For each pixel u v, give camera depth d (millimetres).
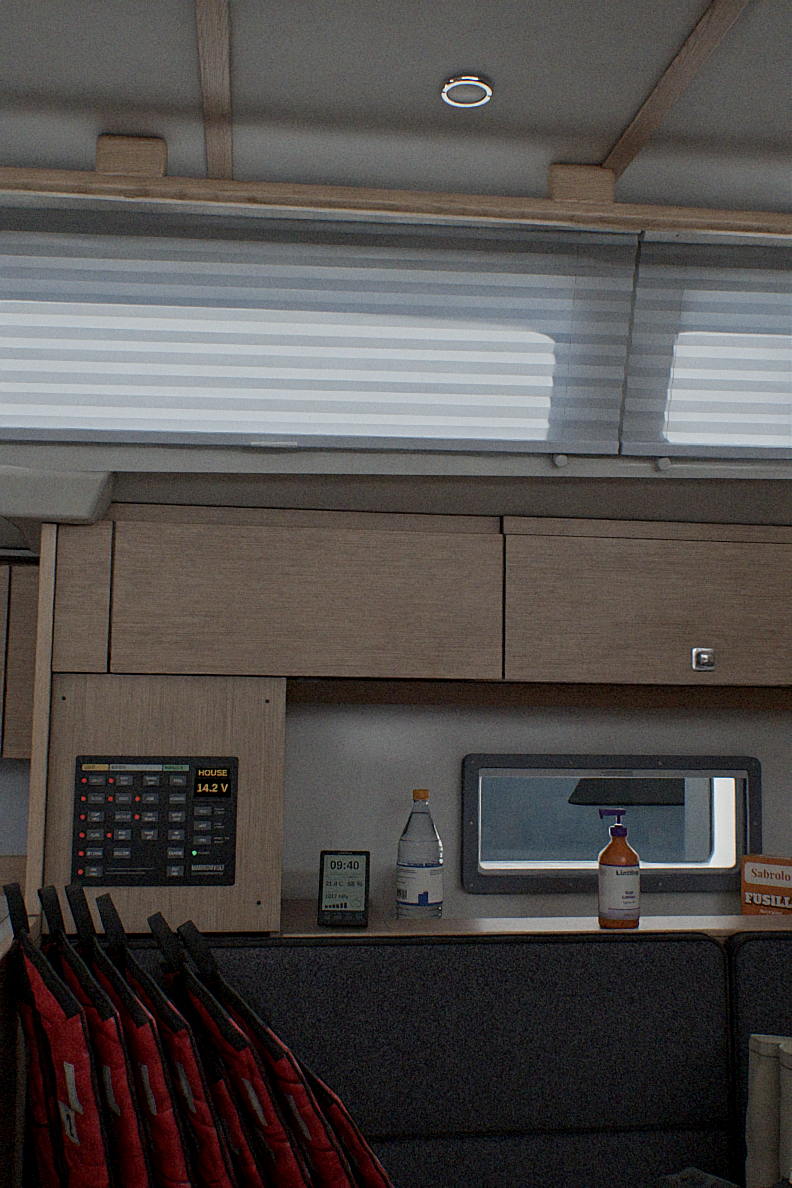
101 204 1609
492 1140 1797
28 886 1784
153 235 1643
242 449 1762
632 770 2341
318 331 1702
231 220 1644
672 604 1976
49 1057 1562
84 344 1679
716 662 1978
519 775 2308
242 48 1270
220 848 1852
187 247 1647
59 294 1651
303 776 2278
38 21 1224
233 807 1860
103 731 1846
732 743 2405
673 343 1747
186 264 1659
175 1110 1354
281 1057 1339
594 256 1704
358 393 1731
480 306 1707
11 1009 1588
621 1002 1852
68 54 1287
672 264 1717
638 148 1473
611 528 1986
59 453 1738
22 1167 1705
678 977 1873
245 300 1676
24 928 1479
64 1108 1391
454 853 2305
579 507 1947
